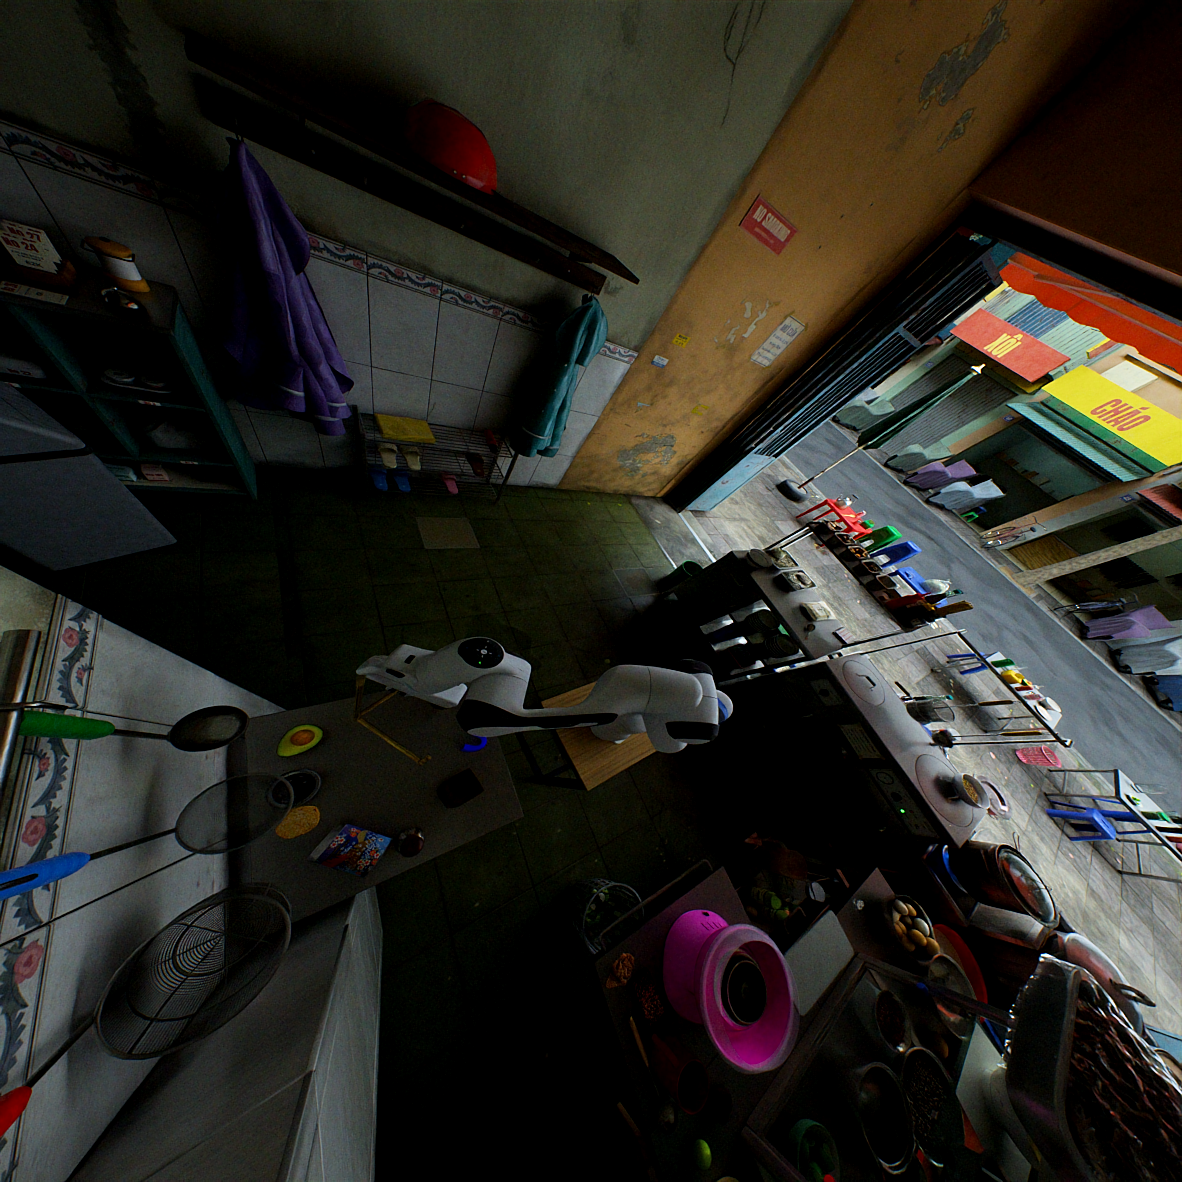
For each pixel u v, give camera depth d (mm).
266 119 949
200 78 879
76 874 360
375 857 694
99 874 387
